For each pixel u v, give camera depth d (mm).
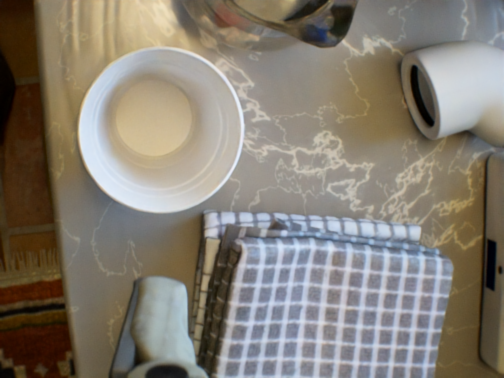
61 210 473
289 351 440
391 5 488
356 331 447
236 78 479
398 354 453
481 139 511
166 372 144
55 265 1356
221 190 487
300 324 442
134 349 156
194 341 472
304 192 496
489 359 510
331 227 478
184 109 475
